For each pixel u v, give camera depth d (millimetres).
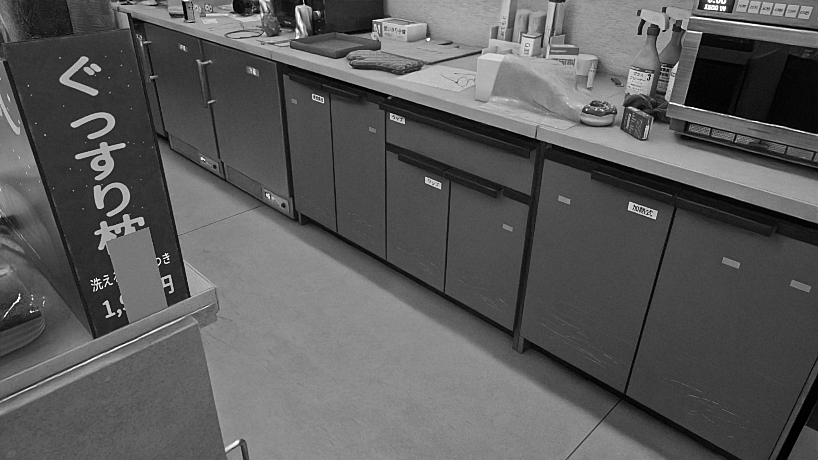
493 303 1847
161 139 3536
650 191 1303
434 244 1954
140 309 721
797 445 1338
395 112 1816
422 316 2031
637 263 1428
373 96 1911
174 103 3061
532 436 1574
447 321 2008
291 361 1822
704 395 1421
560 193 1519
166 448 796
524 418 1629
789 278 1189
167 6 3105
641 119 1355
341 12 2377
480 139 1606
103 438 718
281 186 2551
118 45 594
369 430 1585
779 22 1132
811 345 1203
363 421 1613
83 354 687
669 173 1255
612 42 1893
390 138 1927
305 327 1971
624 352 1548
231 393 1700
